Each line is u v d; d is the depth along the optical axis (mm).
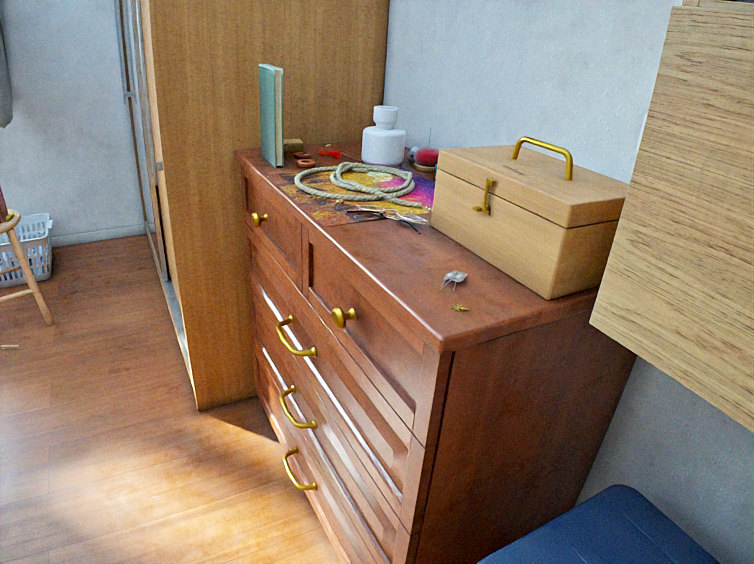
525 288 644
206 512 1250
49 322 1940
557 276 603
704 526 736
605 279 557
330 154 1199
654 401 798
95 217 2646
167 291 2071
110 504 1239
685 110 435
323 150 1249
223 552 1153
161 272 2218
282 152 1075
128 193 2679
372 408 774
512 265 663
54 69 2233
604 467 918
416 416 636
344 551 1066
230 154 1270
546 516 949
